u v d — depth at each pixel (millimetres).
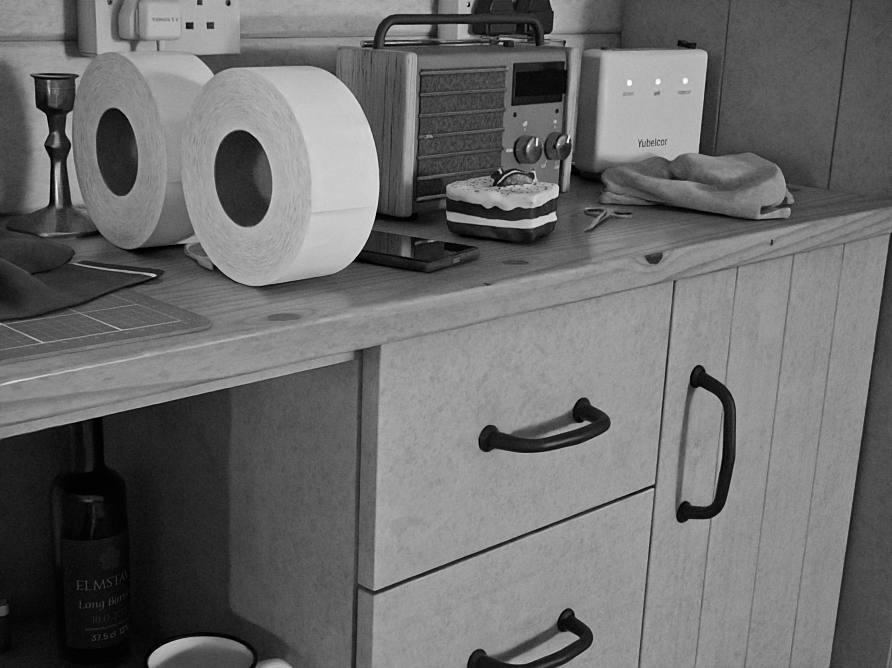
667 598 1284
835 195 1438
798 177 1544
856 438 1481
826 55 1493
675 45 1623
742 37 1559
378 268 1016
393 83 1162
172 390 847
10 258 913
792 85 1528
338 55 1198
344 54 1193
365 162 908
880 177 1476
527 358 1052
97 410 812
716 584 1343
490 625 1101
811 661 1537
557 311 1064
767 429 1340
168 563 1177
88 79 1043
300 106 885
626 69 1423
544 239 1148
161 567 1186
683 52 1478
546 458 1100
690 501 1271
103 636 1155
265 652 1100
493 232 1129
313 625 1048
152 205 1003
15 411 735
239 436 1068
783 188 1317
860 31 1460
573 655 1113
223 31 1234
